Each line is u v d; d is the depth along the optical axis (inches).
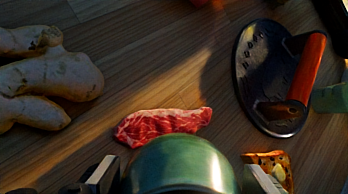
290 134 17.93
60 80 8.72
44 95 9.07
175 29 13.87
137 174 5.11
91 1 11.40
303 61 16.14
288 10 20.85
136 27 12.51
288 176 16.35
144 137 11.45
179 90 13.42
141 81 12.22
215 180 4.76
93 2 11.44
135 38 12.39
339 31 23.48
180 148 5.41
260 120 16.42
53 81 8.65
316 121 20.76
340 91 24.00
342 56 24.24
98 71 9.58
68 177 9.82
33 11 9.99
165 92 12.91
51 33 8.75
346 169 22.42
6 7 9.48
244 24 17.33
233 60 15.82
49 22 10.26
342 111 23.63
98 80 9.46
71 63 8.89
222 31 15.98
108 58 11.45
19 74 8.21
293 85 15.27
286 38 19.22
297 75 15.63
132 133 11.15
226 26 16.26
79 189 3.89
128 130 11.05
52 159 9.60
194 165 4.94
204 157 5.26
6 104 8.07
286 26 20.32
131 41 12.24
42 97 8.96
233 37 16.49
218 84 15.10
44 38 8.73
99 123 10.79
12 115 8.26
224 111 15.05
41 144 9.47
